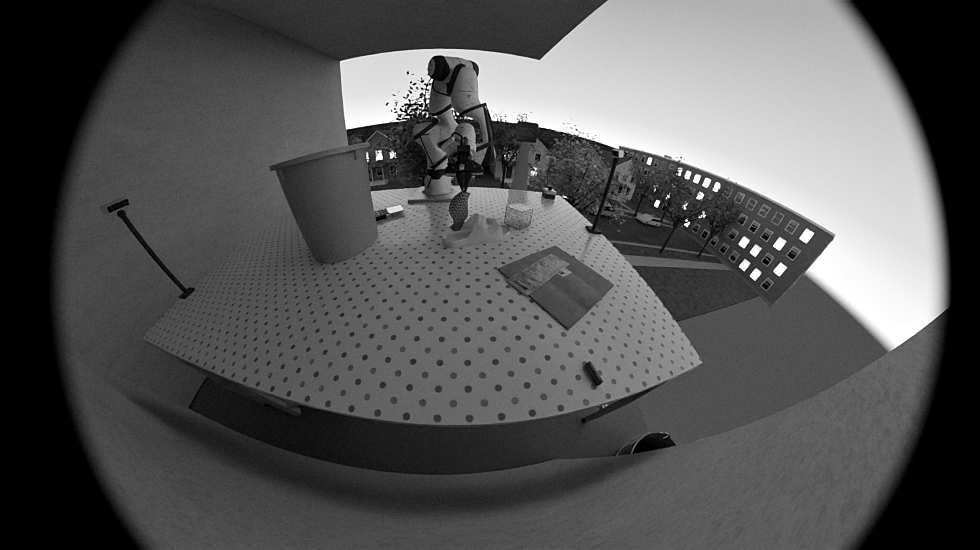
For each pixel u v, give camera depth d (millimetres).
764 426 77
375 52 1360
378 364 294
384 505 172
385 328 354
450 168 582
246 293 331
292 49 638
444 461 631
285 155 1130
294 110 1029
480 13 882
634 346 372
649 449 591
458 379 300
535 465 603
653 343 378
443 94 565
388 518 129
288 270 437
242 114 537
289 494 105
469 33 1228
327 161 320
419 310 402
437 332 366
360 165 419
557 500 178
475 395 282
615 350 363
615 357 350
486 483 379
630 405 862
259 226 1006
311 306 357
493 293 465
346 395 238
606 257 659
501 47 1545
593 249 692
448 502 221
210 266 572
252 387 180
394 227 681
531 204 999
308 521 69
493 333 380
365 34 937
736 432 111
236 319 263
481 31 1190
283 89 791
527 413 265
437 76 481
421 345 340
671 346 370
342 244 470
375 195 1000
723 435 128
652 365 332
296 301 357
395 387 270
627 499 114
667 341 382
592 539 71
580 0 582
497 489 302
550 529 103
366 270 480
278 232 625
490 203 944
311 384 231
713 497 50
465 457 659
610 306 466
